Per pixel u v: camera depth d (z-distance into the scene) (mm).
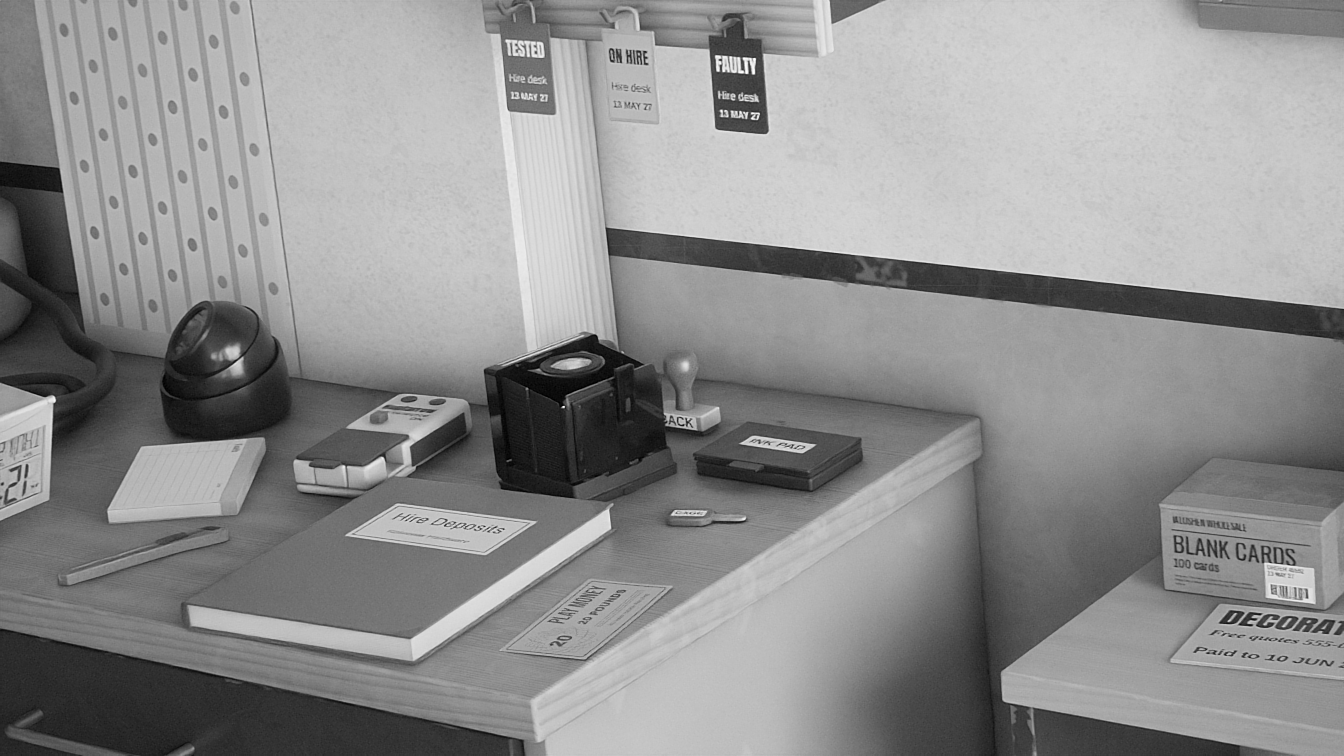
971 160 2972
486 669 2652
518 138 3099
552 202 3146
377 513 2907
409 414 3090
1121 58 2861
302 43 3180
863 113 3019
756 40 2814
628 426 2953
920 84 2977
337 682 2704
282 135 3228
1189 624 2752
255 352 3173
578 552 2842
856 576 2935
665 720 2744
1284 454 2889
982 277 3002
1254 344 2873
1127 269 2919
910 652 3014
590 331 3209
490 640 2701
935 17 2949
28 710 2936
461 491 2935
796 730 2889
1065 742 2759
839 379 3119
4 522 3036
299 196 3239
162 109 3303
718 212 3138
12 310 3500
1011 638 3100
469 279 3154
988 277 2998
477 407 3188
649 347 3229
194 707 2819
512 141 3093
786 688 2871
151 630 2805
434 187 3144
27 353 3460
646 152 3162
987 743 3131
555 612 2738
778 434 2993
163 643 2801
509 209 3103
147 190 3346
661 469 2977
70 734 2915
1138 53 2851
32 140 3599
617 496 2950
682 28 2881
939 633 3047
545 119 3126
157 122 3311
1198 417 2924
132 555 2911
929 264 3028
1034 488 3038
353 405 3226
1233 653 2688
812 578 2884
